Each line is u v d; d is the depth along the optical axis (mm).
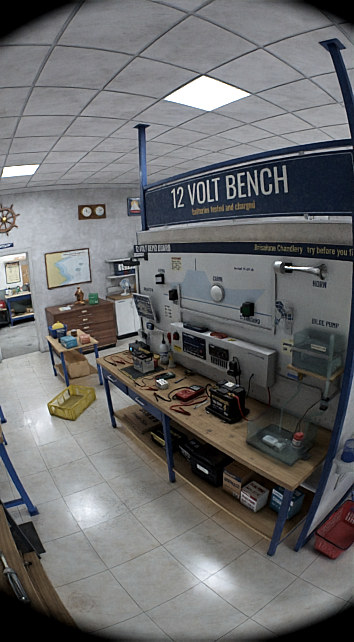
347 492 1886
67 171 4419
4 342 6481
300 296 1720
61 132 2649
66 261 5800
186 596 1246
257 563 1479
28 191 5000
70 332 4719
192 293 2523
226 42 1285
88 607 1081
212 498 1992
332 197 1527
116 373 2738
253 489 1855
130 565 1506
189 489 2319
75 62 1353
